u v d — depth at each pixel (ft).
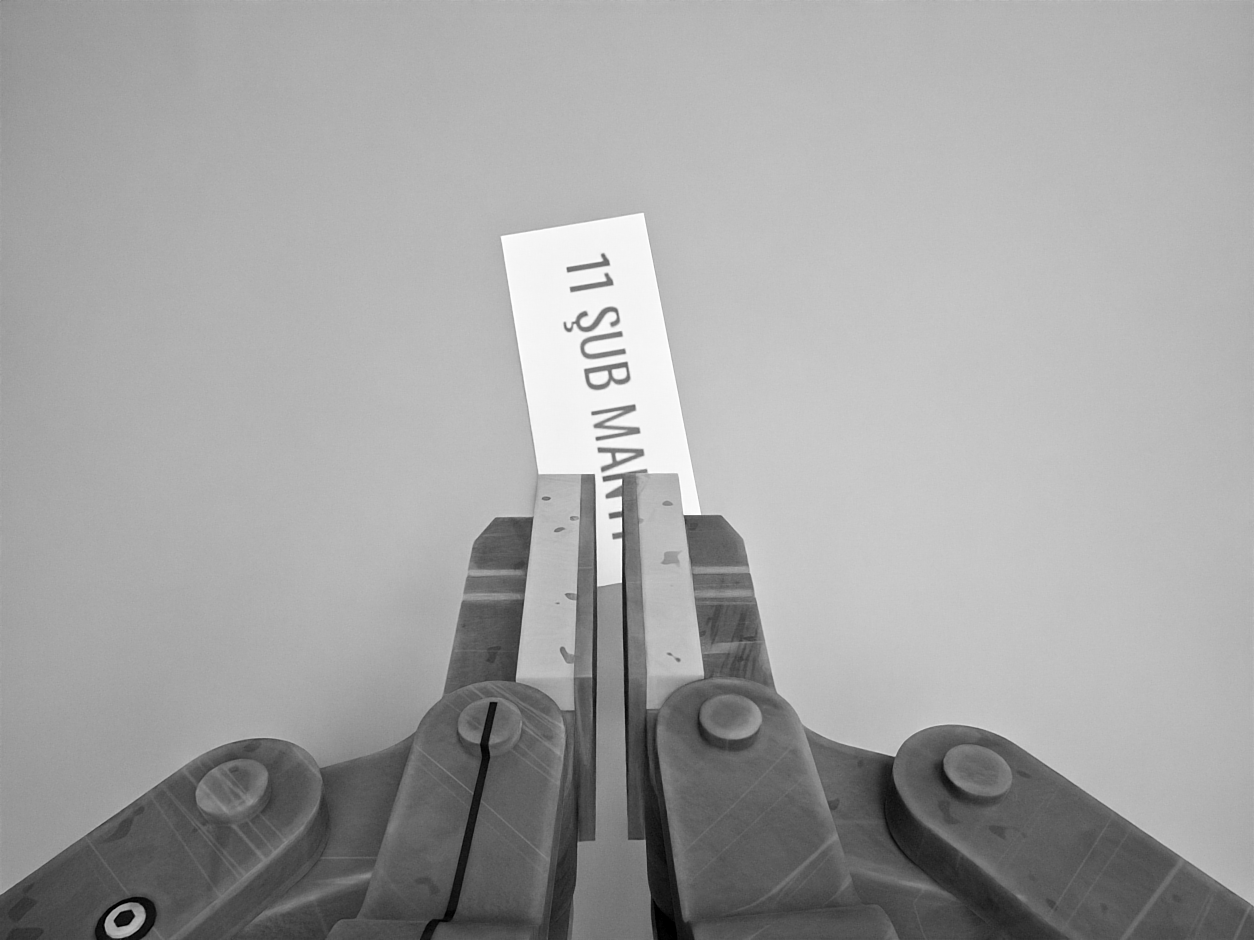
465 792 0.236
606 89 0.543
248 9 0.553
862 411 0.506
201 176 0.533
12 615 0.485
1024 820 0.231
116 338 0.514
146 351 0.513
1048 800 0.236
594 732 0.313
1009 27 0.551
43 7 0.554
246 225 0.527
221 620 0.485
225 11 0.553
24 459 0.501
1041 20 0.552
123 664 0.480
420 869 0.217
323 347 0.513
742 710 0.254
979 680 0.479
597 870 0.461
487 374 0.510
